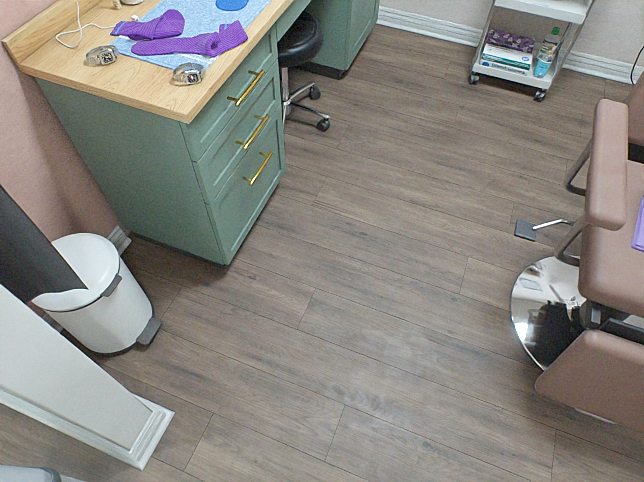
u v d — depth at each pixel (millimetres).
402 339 1598
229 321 1619
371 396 1484
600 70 2481
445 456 1388
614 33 2327
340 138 2162
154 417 1355
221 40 1197
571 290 1681
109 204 1652
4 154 1195
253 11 1292
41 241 922
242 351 1558
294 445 1394
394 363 1549
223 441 1395
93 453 1367
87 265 1278
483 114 2287
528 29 2467
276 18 1325
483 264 1783
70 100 1195
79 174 1467
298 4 1493
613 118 1162
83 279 1257
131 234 1819
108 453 1360
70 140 1388
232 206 1535
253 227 1854
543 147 2164
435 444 1407
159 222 1577
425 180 2025
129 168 1360
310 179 2010
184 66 1118
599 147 1105
